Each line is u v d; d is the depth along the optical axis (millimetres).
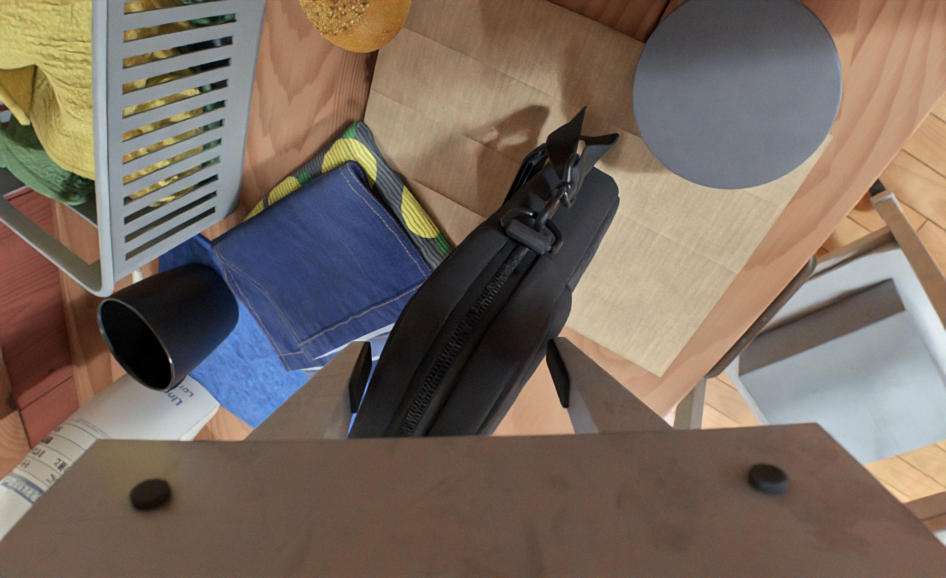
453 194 343
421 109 325
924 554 67
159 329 403
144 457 91
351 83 341
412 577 68
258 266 410
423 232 359
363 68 333
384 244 362
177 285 433
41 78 337
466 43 296
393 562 71
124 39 282
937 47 215
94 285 336
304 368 457
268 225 382
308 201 357
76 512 77
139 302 404
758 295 300
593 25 267
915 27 215
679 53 223
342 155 347
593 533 75
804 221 273
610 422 135
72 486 83
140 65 270
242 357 517
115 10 239
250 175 411
